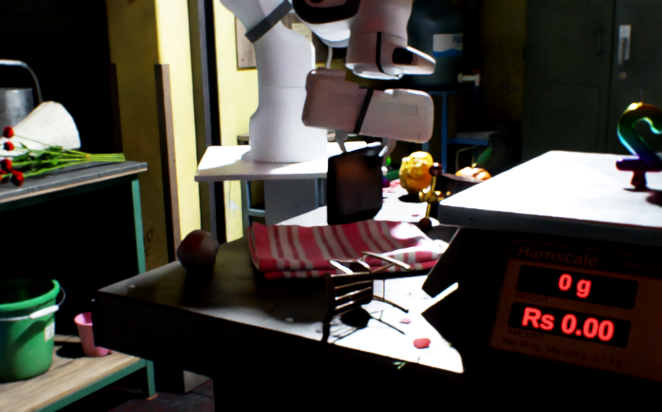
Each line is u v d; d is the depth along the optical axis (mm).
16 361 2270
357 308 820
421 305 825
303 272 910
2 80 2986
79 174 2201
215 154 1623
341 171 1151
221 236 2591
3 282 2438
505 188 782
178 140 2404
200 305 841
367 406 724
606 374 619
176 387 2564
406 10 1176
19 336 2249
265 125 1509
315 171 1406
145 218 2484
